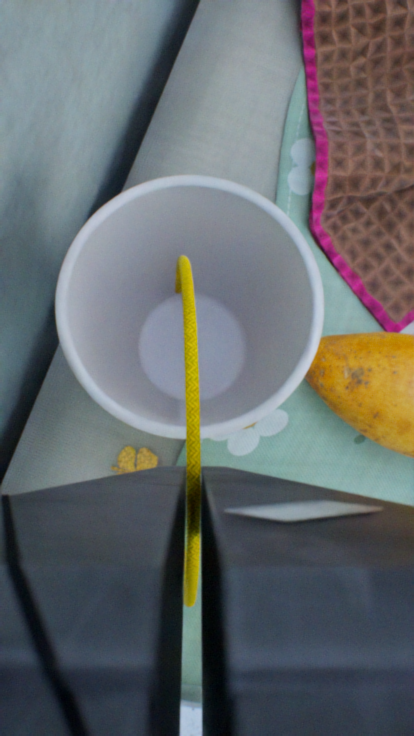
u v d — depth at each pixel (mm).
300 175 265
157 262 214
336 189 248
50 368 255
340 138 249
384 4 254
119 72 234
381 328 262
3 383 238
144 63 265
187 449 108
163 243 202
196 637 244
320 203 250
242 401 189
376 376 214
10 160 166
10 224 183
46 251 229
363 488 255
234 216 182
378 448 257
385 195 264
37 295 239
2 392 242
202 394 249
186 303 120
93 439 250
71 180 226
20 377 260
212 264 221
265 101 269
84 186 246
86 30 184
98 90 217
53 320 279
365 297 259
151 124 268
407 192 265
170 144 266
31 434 251
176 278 202
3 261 189
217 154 265
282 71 271
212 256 214
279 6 274
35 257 218
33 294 233
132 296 222
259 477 86
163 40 283
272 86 270
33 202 195
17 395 266
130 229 183
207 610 57
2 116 151
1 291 197
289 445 254
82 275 174
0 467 285
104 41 204
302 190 264
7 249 188
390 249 262
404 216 264
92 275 181
